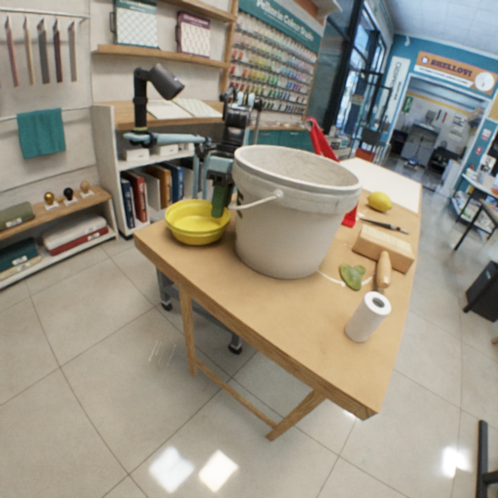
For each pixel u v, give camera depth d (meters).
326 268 0.484
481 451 0.712
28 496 0.437
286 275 0.427
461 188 5.873
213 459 0.720
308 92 3.157
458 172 5.814
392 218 0.787
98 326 1.086
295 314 0.373
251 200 0.366
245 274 0.432
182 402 0.885
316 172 0.490
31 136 0.972
